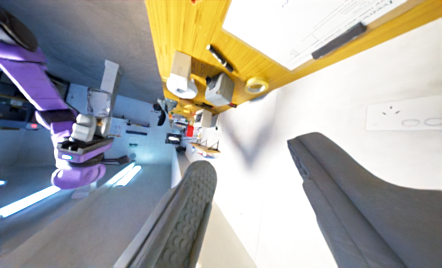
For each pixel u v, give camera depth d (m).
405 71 0.201
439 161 0.163
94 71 1.816
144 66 1.453
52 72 2.129
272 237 0.371
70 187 0.251
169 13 0.235
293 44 0.259
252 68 0.363
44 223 0.961
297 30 0.228
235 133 0.707
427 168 0.170
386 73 0.220
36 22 1.012
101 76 1.970
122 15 0.828
